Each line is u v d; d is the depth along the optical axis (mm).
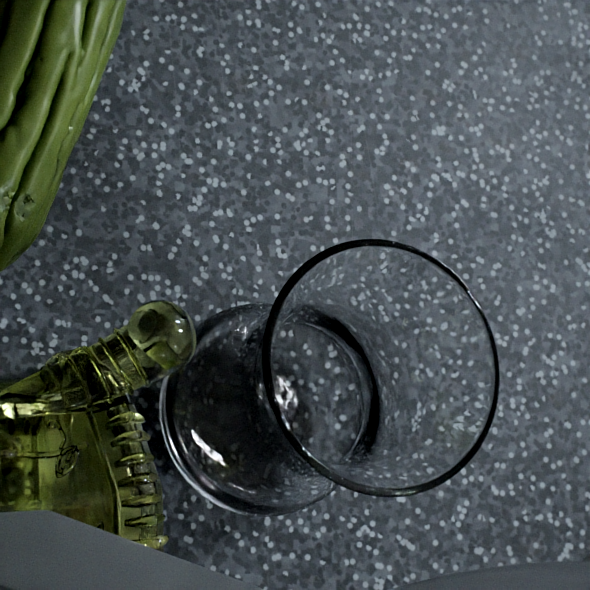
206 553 454
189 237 470
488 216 506
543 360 503
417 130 503
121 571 111
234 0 490
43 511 122
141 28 477
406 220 496
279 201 482
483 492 487
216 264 471
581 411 504
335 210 488
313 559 465
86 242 459
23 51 425
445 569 478
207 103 480
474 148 509
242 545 458
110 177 465
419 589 65
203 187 475
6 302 448
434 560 477
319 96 493
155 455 454
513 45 521
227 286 471
